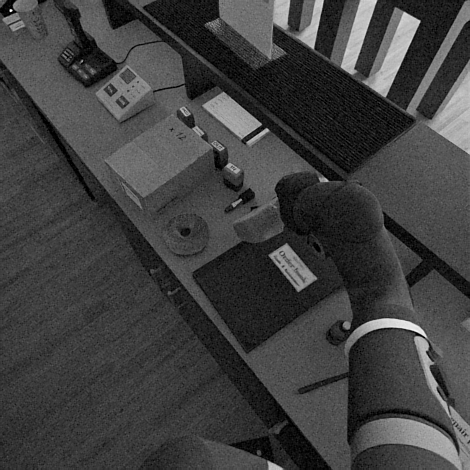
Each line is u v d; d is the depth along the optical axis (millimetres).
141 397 1540
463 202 694
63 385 1569
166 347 1634
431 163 738
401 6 1483
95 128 1098
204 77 1110
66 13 1114
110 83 1127
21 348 1645
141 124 1102
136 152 910
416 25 2666
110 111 1112
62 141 1510
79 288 1773
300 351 785
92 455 1446
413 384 344
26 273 1816
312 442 705
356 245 502
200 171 946
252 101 830
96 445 1462
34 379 1583
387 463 284
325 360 775
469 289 628
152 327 1677
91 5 1394
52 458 1444
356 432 333
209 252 899
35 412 1522
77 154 1053
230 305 811
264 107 820
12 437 1481
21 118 2312
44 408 1528
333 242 516
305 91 835
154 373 1584
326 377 759
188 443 259
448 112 2260
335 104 815
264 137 1068
